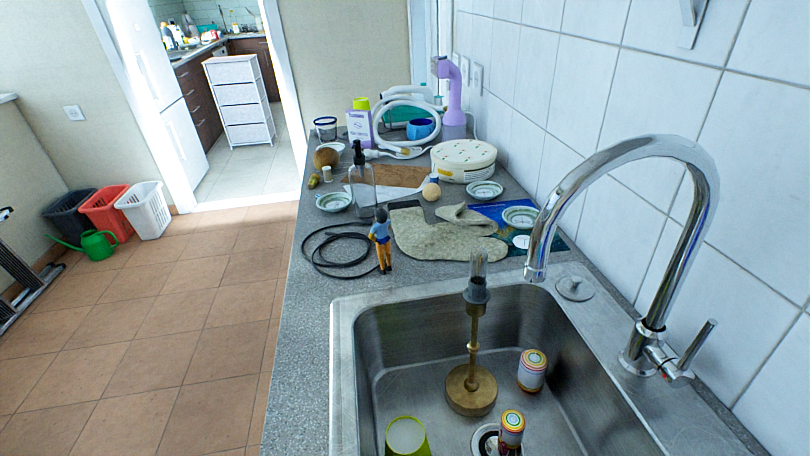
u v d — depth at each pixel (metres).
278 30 2.393
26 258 2.323
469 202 1.016
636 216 0.638
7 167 2.281
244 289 2.178
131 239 2.693
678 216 0.553
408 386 0.764
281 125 4.705
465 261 0.805
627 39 0.603
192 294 2.167
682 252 0.452
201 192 3.260
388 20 2.471
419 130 1.360
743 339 0.479
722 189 0.479
